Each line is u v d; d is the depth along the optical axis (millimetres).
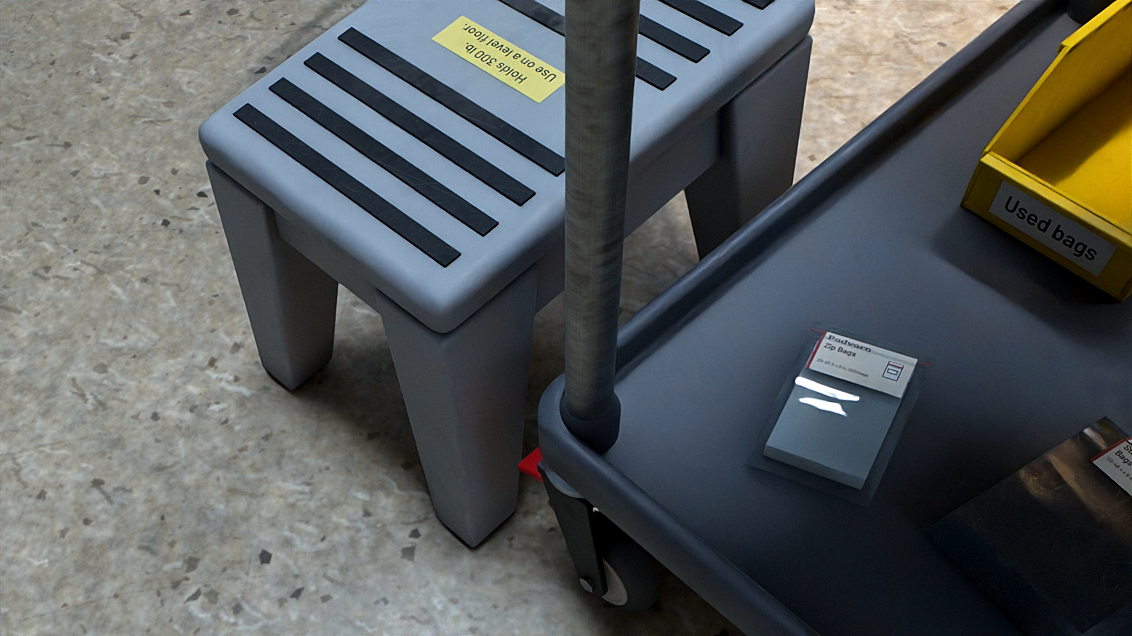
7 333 859
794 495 521
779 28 569
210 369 812
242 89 949
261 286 685
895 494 513
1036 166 583
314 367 781
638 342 560
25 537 768
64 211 913
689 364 564
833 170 581
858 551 503
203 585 729
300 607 710
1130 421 512
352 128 576
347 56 604
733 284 581
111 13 1025
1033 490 480
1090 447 485
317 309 725
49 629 731
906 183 596
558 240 549
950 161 598
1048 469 483
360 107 584
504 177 544
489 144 558
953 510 505
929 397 534
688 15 579
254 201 604
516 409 627
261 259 653
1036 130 572
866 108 833
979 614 481
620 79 351
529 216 532
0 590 751
